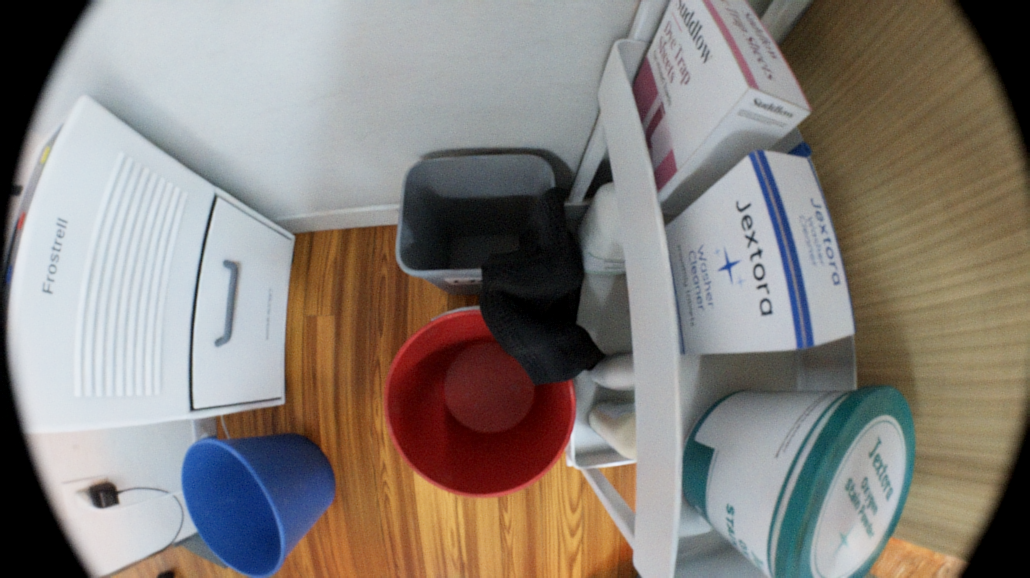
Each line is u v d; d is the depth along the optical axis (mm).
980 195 66
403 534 549
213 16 147
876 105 137
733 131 146
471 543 555
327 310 642
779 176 118
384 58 271
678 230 205
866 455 93
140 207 225
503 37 263
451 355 610
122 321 200
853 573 77
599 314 589
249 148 358
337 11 200
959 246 89
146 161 221
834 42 155
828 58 169
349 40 237
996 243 58
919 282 126
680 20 157
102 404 152
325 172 467
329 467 557
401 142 423
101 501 166
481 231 667
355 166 466
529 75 318
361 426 596
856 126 164
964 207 81
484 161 440
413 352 434
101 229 166
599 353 511
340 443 584
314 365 615
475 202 551
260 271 504
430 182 479
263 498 490
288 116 321
